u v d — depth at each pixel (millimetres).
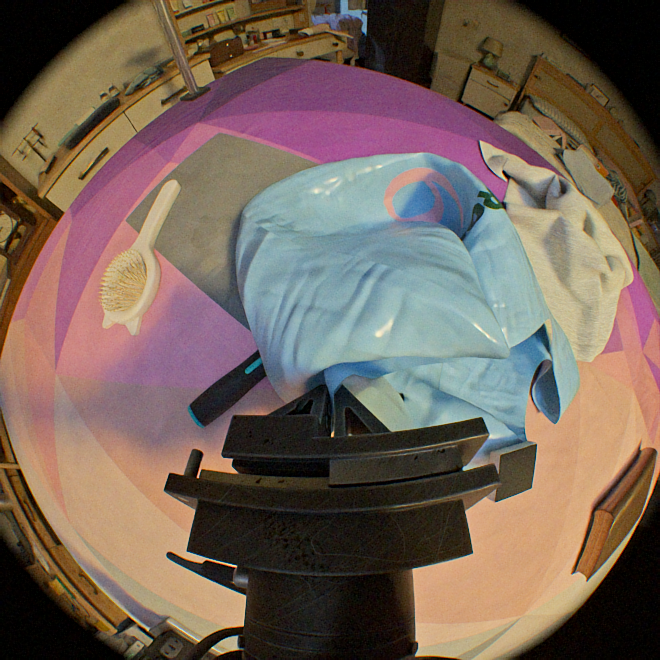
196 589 155
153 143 318
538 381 195
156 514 182
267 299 133
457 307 86
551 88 686
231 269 239
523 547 150
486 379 198
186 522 181
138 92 424
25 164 303
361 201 194
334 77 344
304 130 289
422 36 959
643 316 201
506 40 585
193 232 253
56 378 220
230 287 234
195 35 452
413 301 91
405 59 1321
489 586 139
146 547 168
